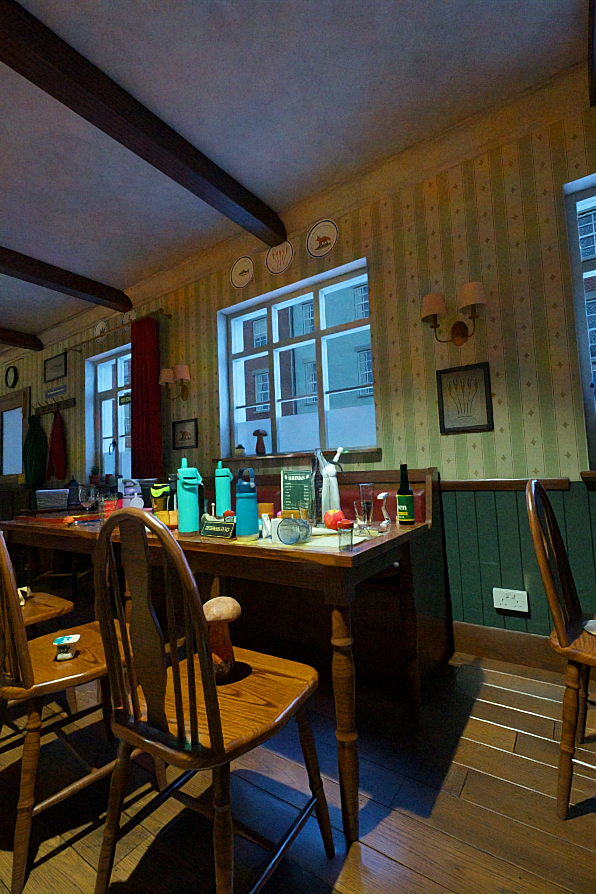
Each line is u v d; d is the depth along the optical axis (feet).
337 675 3.484
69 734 5.019
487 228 6.810
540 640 6.139
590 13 4.977
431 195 7.373
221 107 6.306
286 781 4.111
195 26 5.153
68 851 3.435
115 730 2.788
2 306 13.075
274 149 7.170
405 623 4.900
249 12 5.022
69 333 14.790
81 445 14.129
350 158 7.451
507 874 3.091
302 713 3.281
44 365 15.811
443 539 7.046
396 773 4.157
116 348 13.124
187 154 6.867
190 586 2.415
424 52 5.596
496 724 4.876
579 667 3.615
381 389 7.801
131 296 12.416
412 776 4.107
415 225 7.526
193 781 4.163
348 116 6.562
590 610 5.841
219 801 2.472
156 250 10.212
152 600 9.077
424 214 7.435
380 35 5.352
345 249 8.361
